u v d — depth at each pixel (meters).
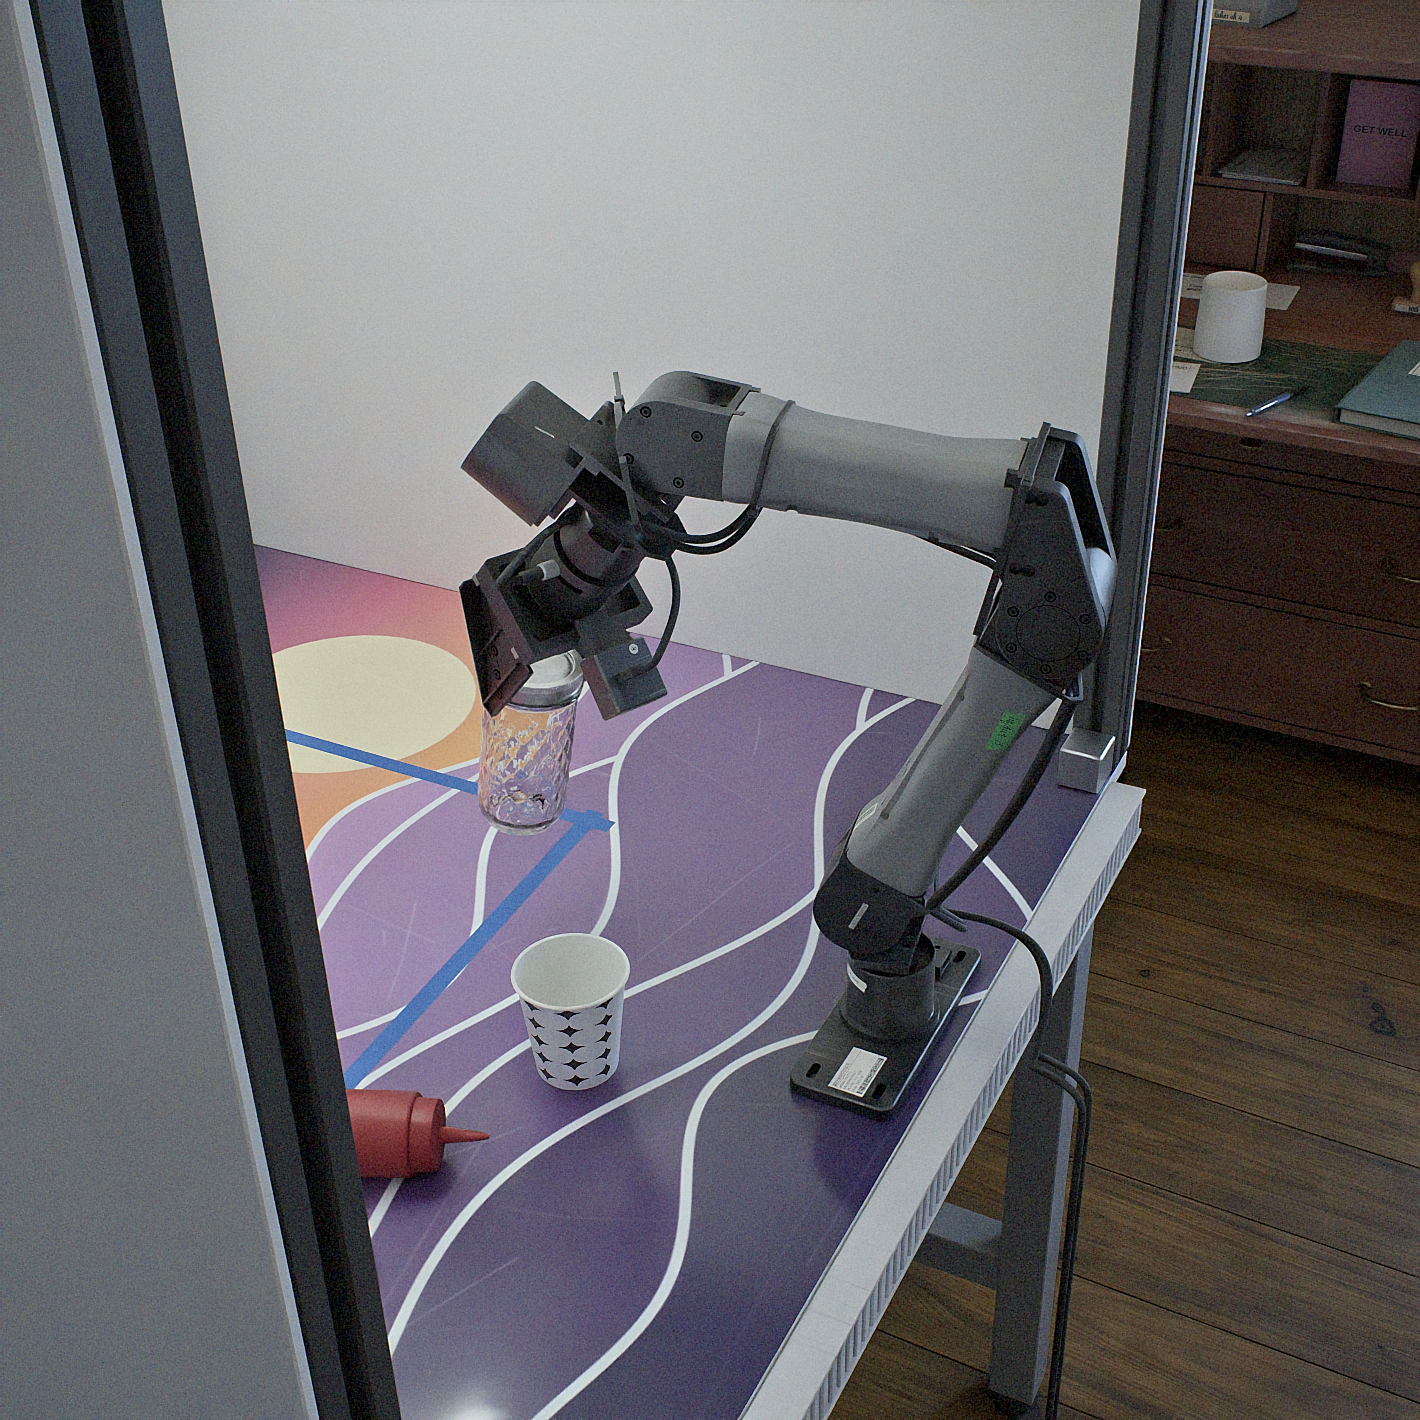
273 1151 0.570
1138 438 1.439
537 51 1.559
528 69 1.571
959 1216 1.973
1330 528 2.783
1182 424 2.432
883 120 1.451
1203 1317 2.133
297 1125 0.595
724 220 1.556
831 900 1.252
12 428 0.451
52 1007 0.571
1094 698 1.577
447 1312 1.120
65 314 0.424
